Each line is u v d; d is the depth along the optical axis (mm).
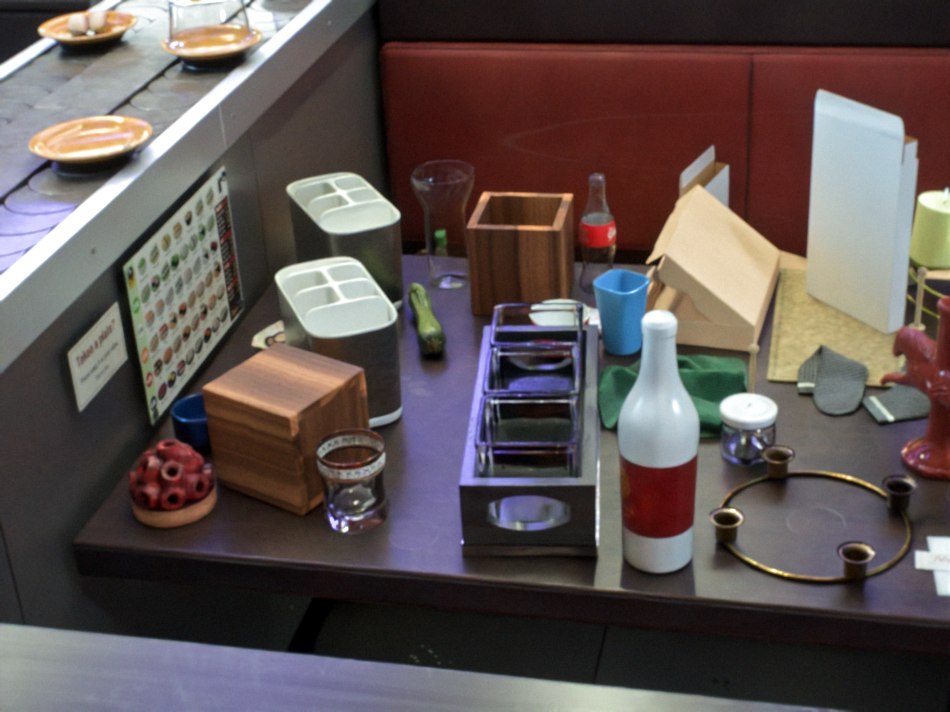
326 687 961
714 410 1839
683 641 2647
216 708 949
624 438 1534
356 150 2713
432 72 2728
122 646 1008
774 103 2615
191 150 1977
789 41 2596
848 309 2076
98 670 988
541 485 1591
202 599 2132
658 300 2153
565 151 2740
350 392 1742
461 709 936
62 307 1662
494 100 2723
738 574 1586
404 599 1637
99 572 1716
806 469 1755
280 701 951
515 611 1612
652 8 2620
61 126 1925
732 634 1566
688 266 1997
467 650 2659
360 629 2726
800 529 1651
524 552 1631
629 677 2572
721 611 1553
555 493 1594
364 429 1782
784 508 1688
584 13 2650
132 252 1851
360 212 2141
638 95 2661
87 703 960
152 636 1973
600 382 1878
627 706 930
